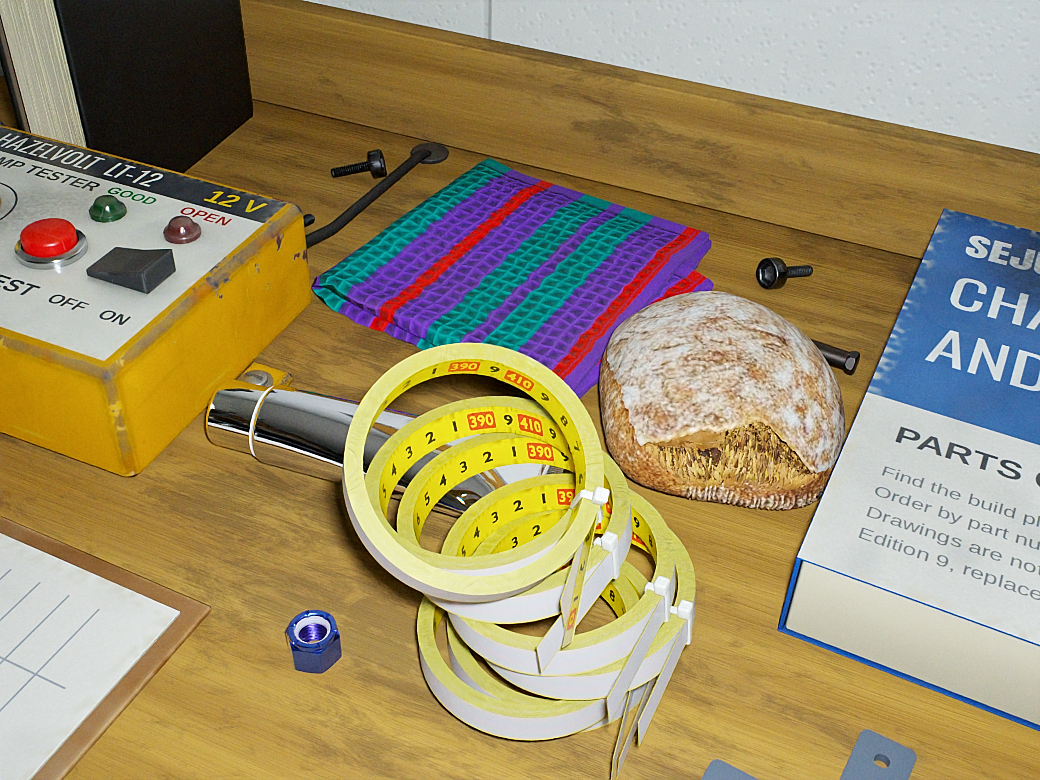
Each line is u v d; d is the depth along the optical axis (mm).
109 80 622
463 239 641
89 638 434
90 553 473
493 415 426
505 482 481
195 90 698
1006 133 627
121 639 434
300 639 426
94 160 593
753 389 482
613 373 508
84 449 500
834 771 406
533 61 684
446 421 425
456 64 705
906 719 424
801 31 640
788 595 439
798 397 486
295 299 586
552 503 437
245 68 745
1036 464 469
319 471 492
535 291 605
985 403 497
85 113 610
